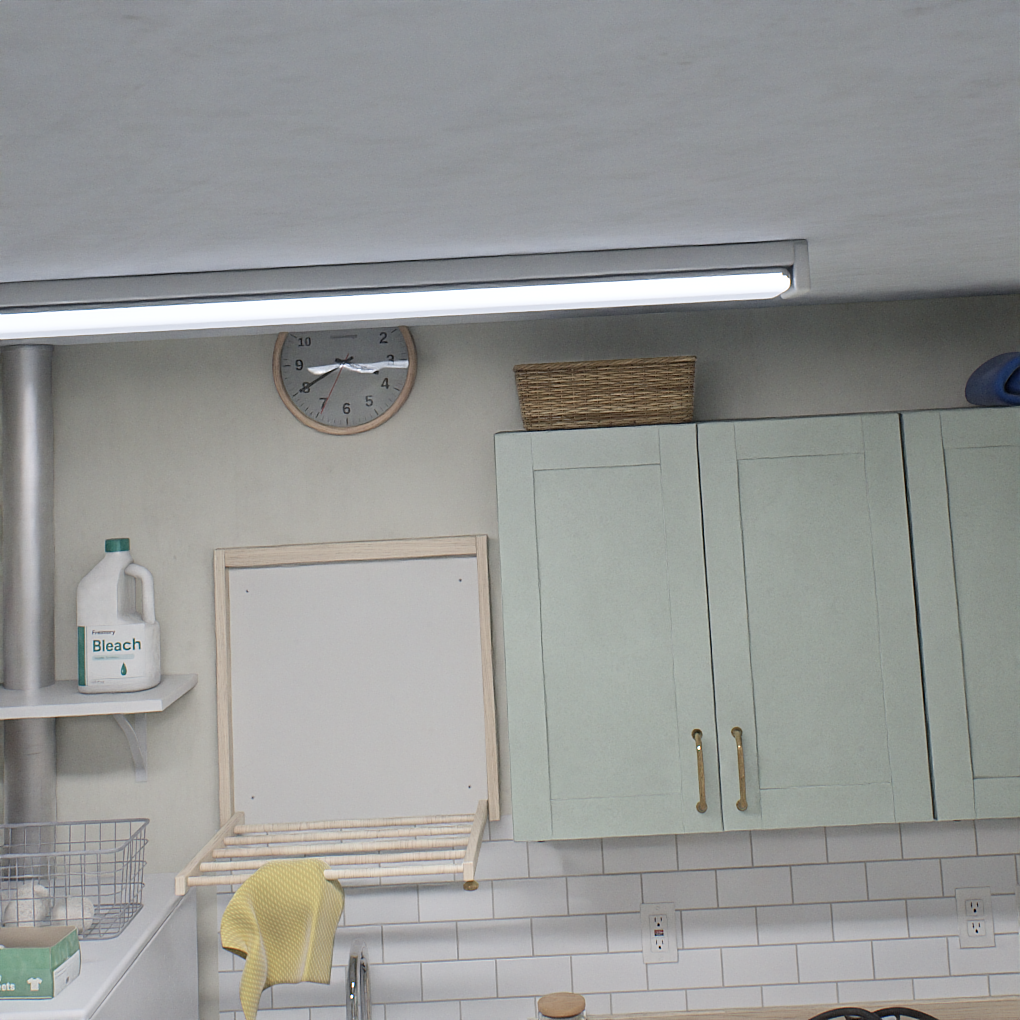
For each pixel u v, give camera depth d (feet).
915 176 4.601
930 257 7.511
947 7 2.567
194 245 5.391
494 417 10.958
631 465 9.847
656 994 10.390
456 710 10.648
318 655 10.717
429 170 4.001
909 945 10.404
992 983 10.360
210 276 6.306
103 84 2.808
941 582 9.684
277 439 10.965
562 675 9.673
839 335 10.993
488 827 10.562
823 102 3.350
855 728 9.595
